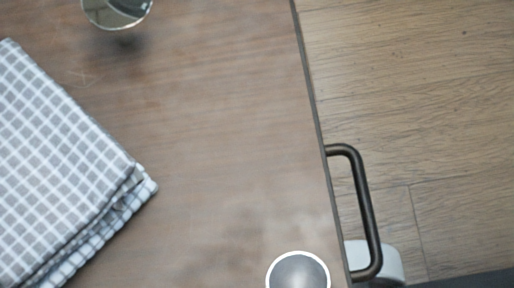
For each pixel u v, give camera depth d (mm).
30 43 1125
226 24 1128
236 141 1083
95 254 1046
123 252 1046
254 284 1032
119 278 1037
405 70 1911
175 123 1091
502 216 1815
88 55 1119
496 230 1807
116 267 1041
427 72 1908
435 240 1803
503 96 1890
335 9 1955
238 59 1114
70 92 1105
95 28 1130
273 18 1129
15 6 1141
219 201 1062
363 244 1604
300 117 1090
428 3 1955
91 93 1104
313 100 1097
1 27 1133
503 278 1601
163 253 1045
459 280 1602
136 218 1057
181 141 1084
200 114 1094
